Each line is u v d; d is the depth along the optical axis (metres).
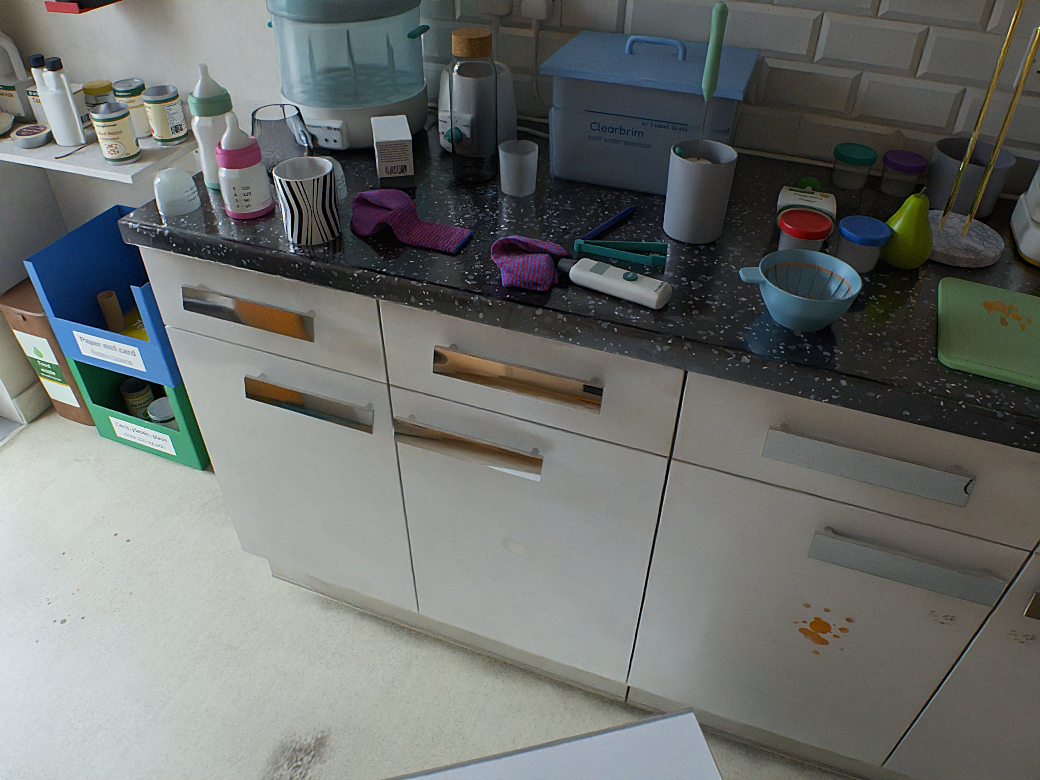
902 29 1.088
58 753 1.370
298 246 1.012
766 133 1.250
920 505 0.886
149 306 1.623
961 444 0.818
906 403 0.791
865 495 0.907
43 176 1.954
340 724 1.434
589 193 1.146
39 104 1.689
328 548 1.429
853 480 0.900
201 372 1.243
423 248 1.010
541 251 0.966
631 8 1.210
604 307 0.904
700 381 0.896
